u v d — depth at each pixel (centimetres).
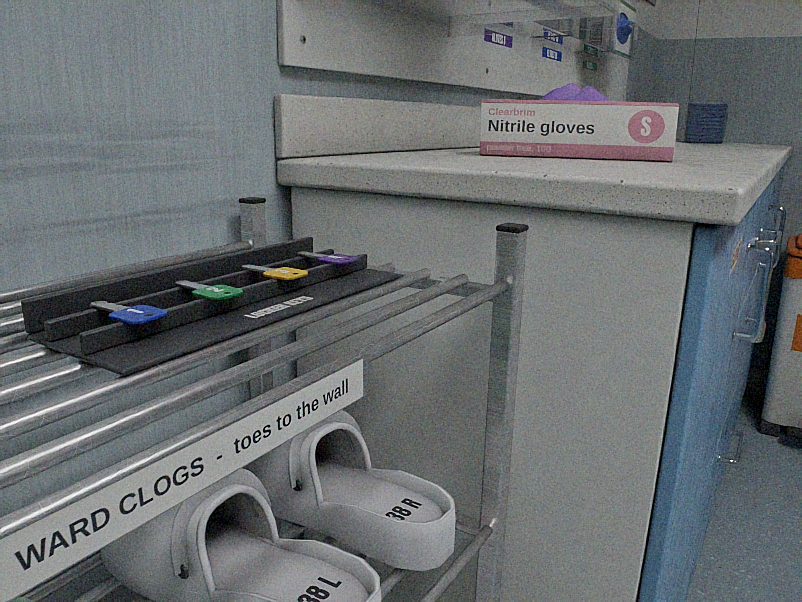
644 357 53.7
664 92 222.6
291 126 69.6
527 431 61.6
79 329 35.0
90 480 21.6
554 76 135.3
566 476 60.4
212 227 64.6
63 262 51.6
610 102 76.2
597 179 51.7
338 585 44.2
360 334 70.5
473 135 106.7
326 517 54.0
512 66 116.5
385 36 82.1
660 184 49.1
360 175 64.4
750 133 210.6
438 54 93.8
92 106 51.5
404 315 66.6
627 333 54.1
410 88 91.1
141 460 23.2
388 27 82.3
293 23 67.7
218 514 54.0
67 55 48.9
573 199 53.0
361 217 66.8
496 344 52.2
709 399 69.8
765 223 131.3
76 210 51.8
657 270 51.5
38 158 48.4
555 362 58.4
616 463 57.3
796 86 199.9
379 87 84.8
